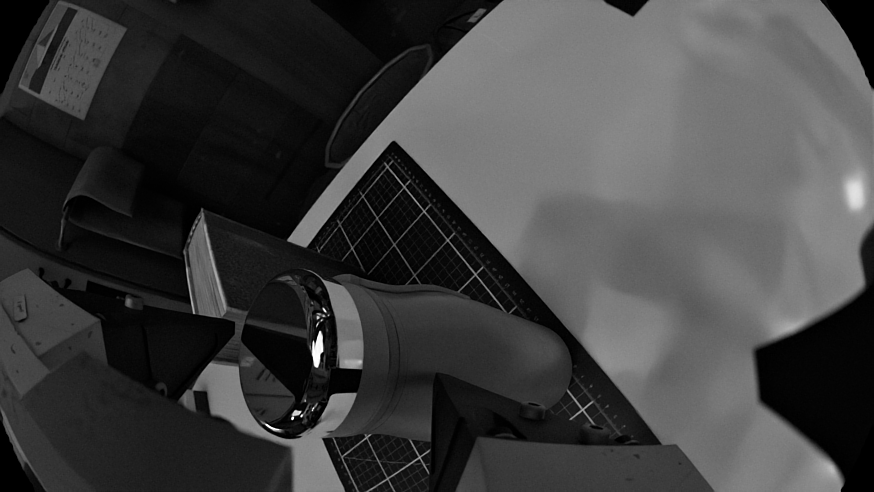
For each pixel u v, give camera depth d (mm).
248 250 251
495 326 153
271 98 944
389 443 321
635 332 232
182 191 957
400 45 1042
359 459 336
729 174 213
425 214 377
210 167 969
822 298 143
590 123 297
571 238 281
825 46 125
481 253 324
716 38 231
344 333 89
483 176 351
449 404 78
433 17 1021
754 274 187
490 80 384
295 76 603
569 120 311
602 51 307
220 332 100
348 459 344
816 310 146
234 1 439
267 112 966
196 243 248
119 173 624
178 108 790
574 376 246
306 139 1102
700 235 219
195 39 444
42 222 428
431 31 1056
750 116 205
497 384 139
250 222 1184
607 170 277
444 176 381
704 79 236
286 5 497
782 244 176
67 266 463
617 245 257
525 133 336
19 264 343
